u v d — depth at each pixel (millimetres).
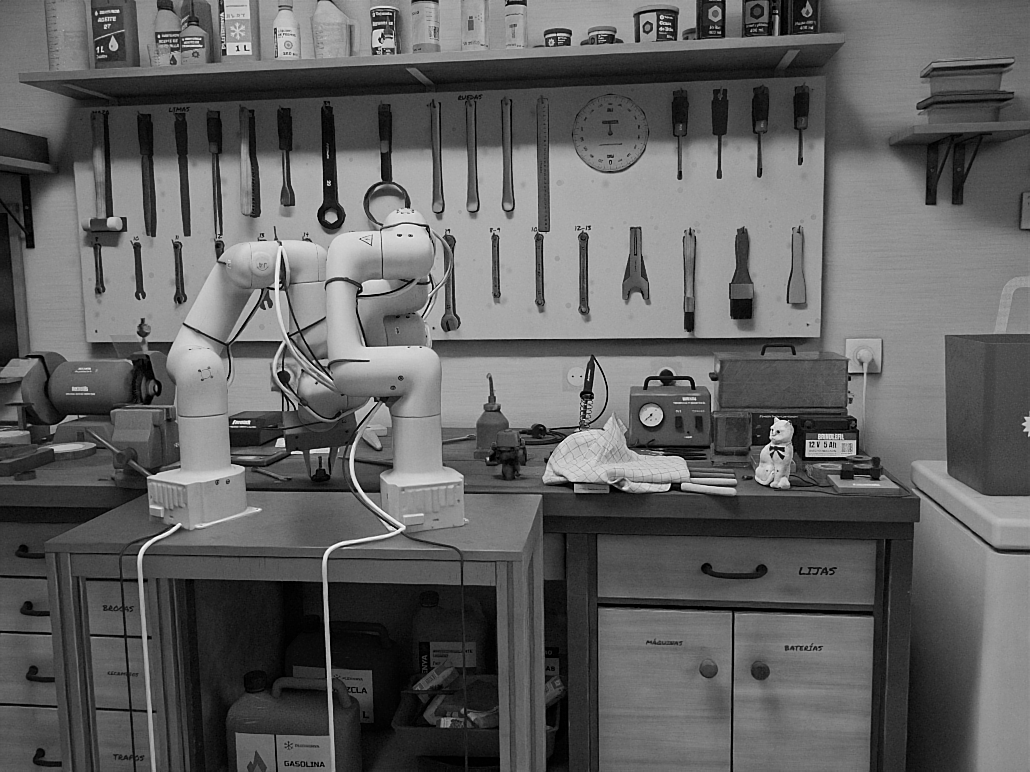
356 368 1434
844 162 2213
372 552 1358
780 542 1698
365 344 1532
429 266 1522
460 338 2345
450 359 2397
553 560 1758
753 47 1982
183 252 2413
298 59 2112
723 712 1751
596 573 1769
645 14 2026
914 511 1608
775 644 1722
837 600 1697
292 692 2015
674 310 2267
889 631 1668
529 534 1427
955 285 2214
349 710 1963
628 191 2246
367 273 1503
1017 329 2208
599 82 2264
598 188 2255
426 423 1464
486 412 2058
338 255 1480
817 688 1722
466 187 2296
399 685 2315
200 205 2391
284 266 1536
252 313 1622
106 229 2391
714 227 2230
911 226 2211
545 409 2381
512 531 1430
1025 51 2132
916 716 2098
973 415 1834
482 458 1993
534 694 1674
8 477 1891
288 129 2319
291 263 1554
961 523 1848
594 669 1793
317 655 2236
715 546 1714
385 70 2146
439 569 1351
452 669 2118
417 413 1457
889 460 2284
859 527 1652
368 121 2308
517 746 1369
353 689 2222
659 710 1767
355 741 1972
